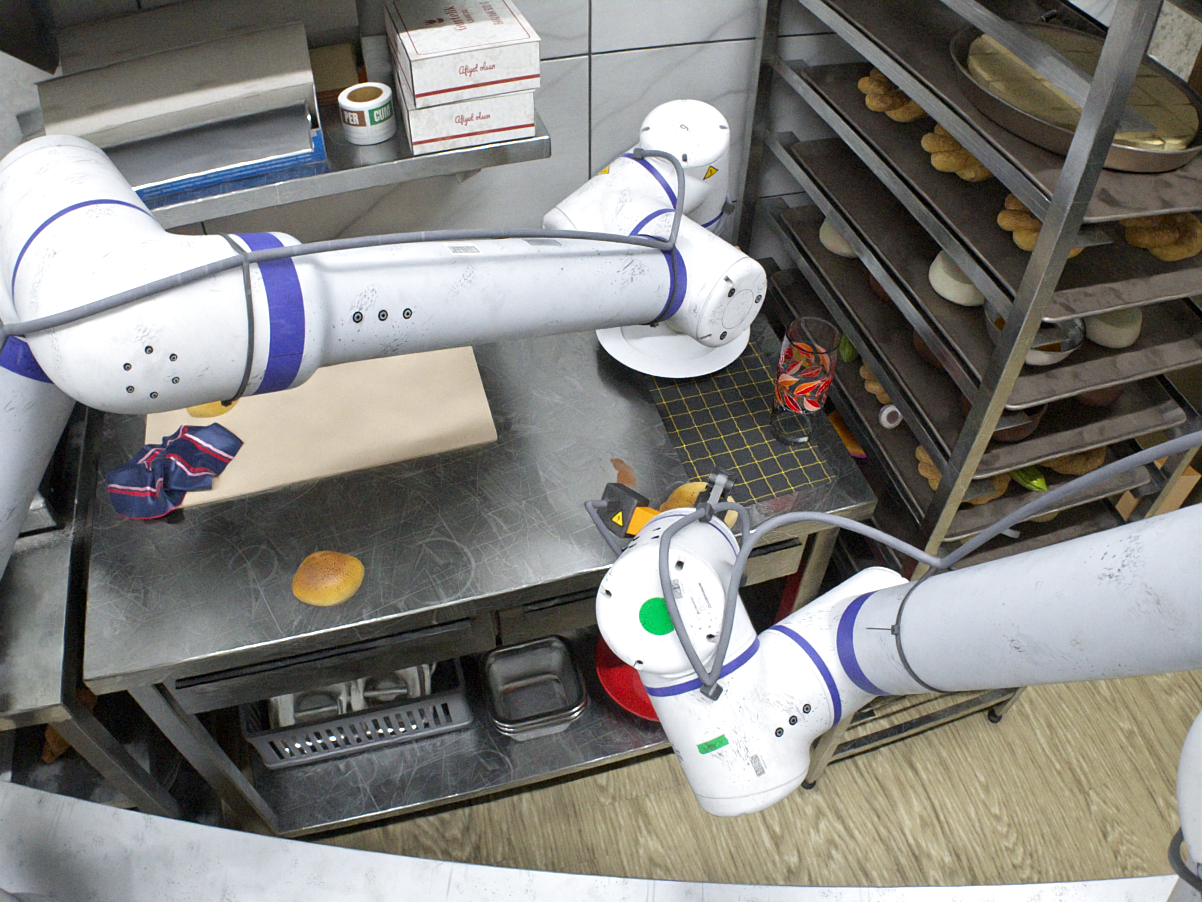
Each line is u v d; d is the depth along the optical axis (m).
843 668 0.711
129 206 0.565
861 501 1.182
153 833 0.920
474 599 1.084
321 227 1.353
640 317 0.858
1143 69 1.019
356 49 1.109
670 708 0.699
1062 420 1.185
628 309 0.832
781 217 1.460
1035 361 1.026
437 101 0.951
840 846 1.698
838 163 1.369
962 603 0.569
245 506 1.169
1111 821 1.701
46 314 0.499
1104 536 0.474
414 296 0.658
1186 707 1.867
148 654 1.017
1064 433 1.169
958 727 1.864
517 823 1.734
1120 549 0.448
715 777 0.693
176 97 0.946
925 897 0.887
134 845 0.909
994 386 0.936
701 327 0.893
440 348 0.714
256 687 1.146
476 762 1.616
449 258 0.689
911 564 1.193
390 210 1.368
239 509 1.166
